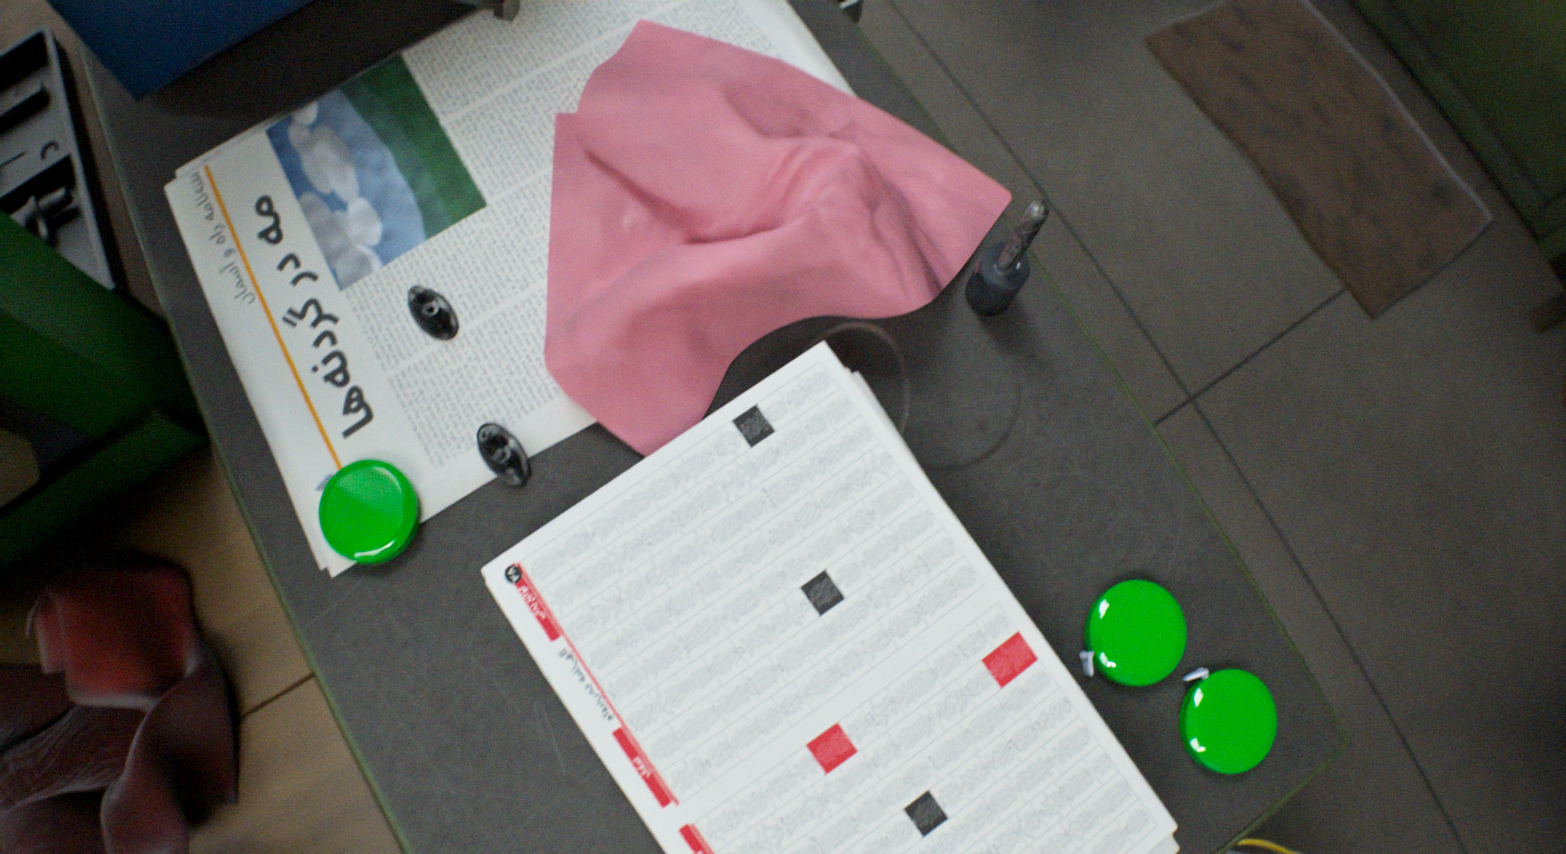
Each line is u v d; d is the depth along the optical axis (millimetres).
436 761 427
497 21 532
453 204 500
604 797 425
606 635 399
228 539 521
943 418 475
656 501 415
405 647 440
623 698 393
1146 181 1587
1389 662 1374
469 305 485
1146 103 1631
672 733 389
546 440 467
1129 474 469
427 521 456
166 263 491
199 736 470
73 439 472
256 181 503
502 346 479
